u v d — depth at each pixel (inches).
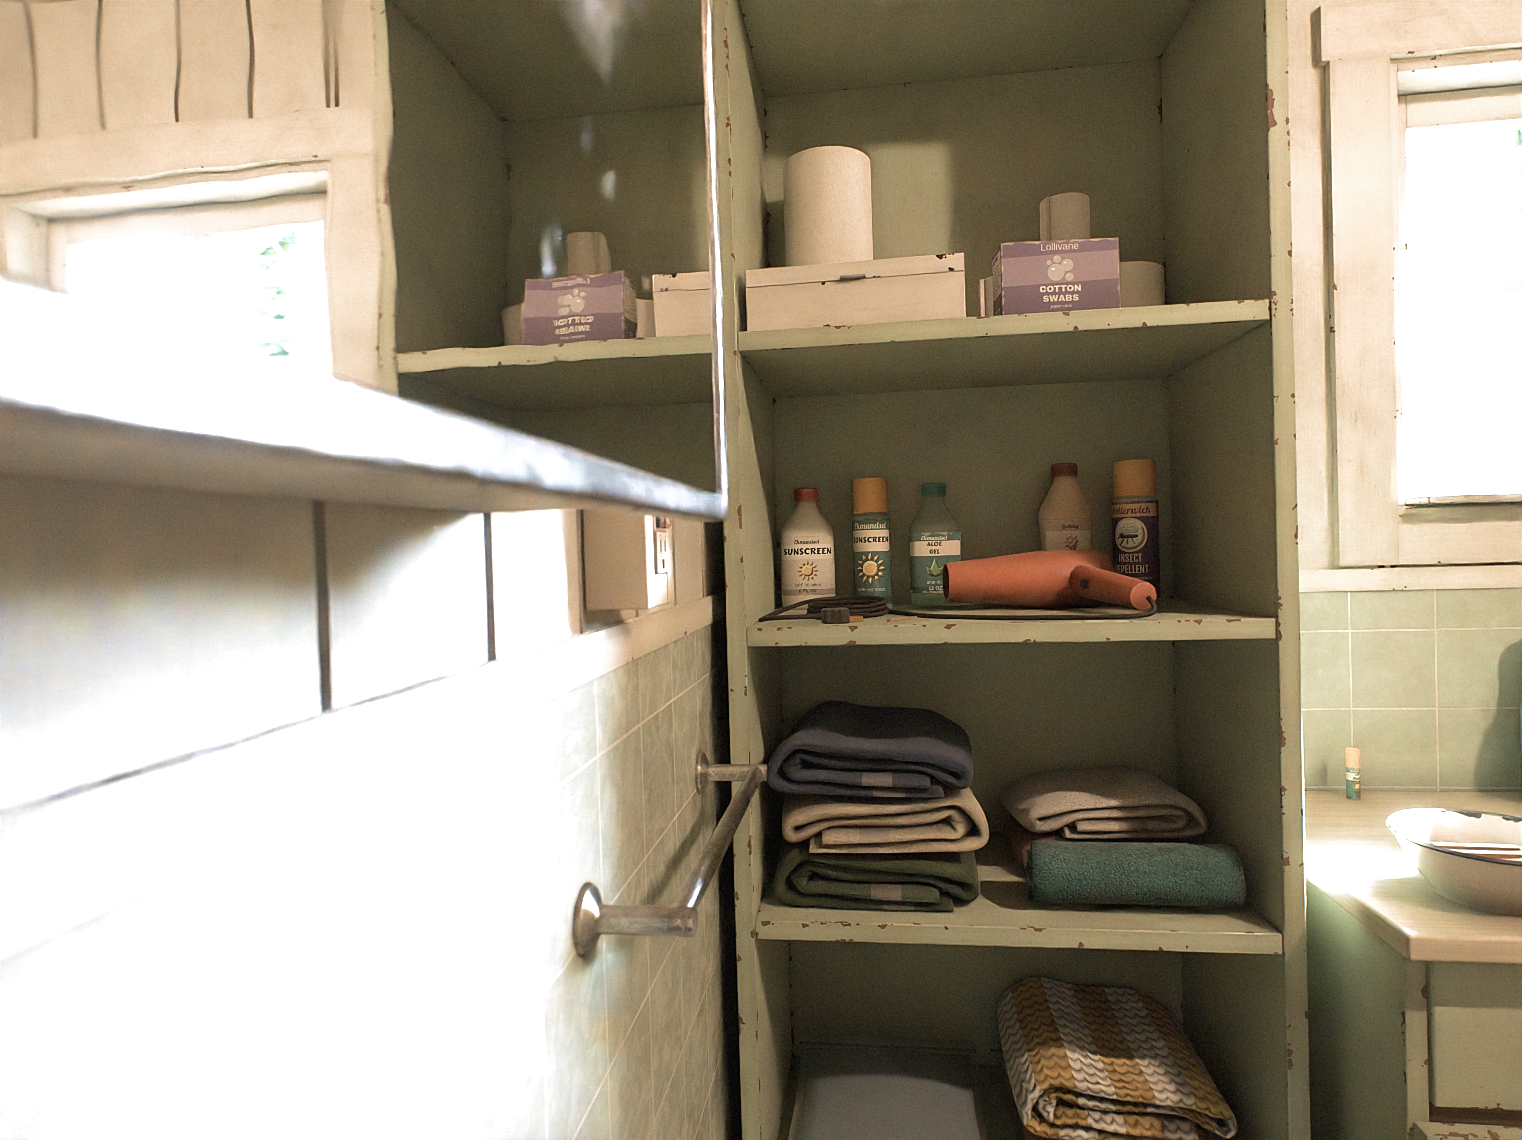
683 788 33.12
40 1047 7.87
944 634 37.35
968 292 49.21
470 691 16.00
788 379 45.09
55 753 8.26
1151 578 45.40
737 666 38.42
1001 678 49.37
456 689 15.48
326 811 11.98
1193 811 41.50
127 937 8.80
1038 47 46.10
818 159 44.89
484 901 16.58
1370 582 47.03
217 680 10.30
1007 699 49.35
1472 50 45.99
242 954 10.36
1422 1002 31.58
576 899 21.46
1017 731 49.31
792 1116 45.78
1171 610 40.57
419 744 14.20
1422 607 46.83
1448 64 46.31
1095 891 37.72
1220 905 37.50
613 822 24.53
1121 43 45.96
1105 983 48.94
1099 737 48.73
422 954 14.33
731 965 42.04
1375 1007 33.55
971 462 49.36
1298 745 35.47
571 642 21.28
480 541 17.24
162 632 9.53
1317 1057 38.26
